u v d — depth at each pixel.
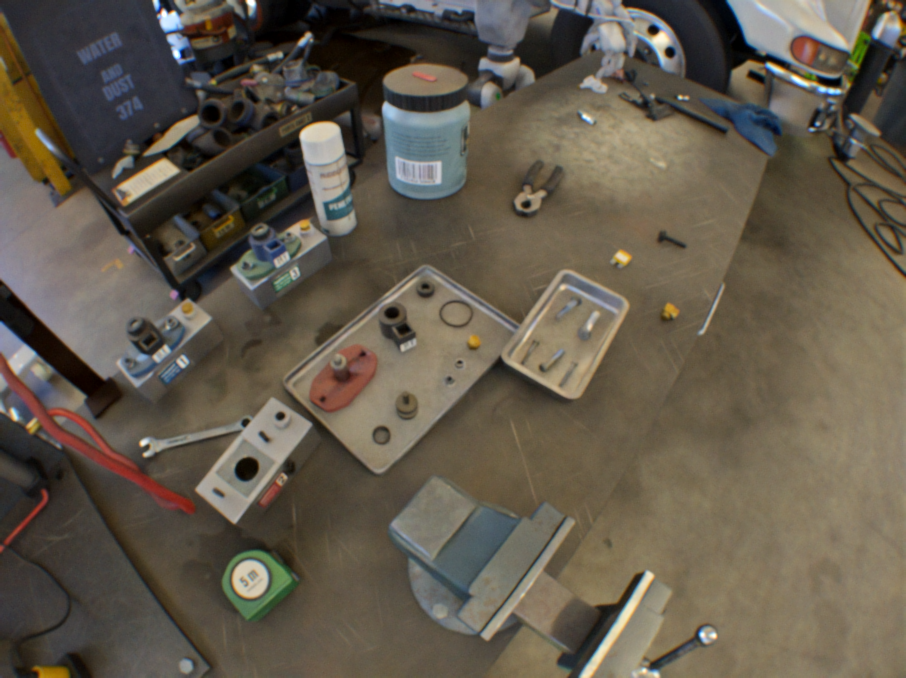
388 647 0.436
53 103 1.212
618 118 1.042
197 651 0.417
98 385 0.611
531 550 0.343
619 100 1.106
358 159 2.029
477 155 0.926
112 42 1.267
